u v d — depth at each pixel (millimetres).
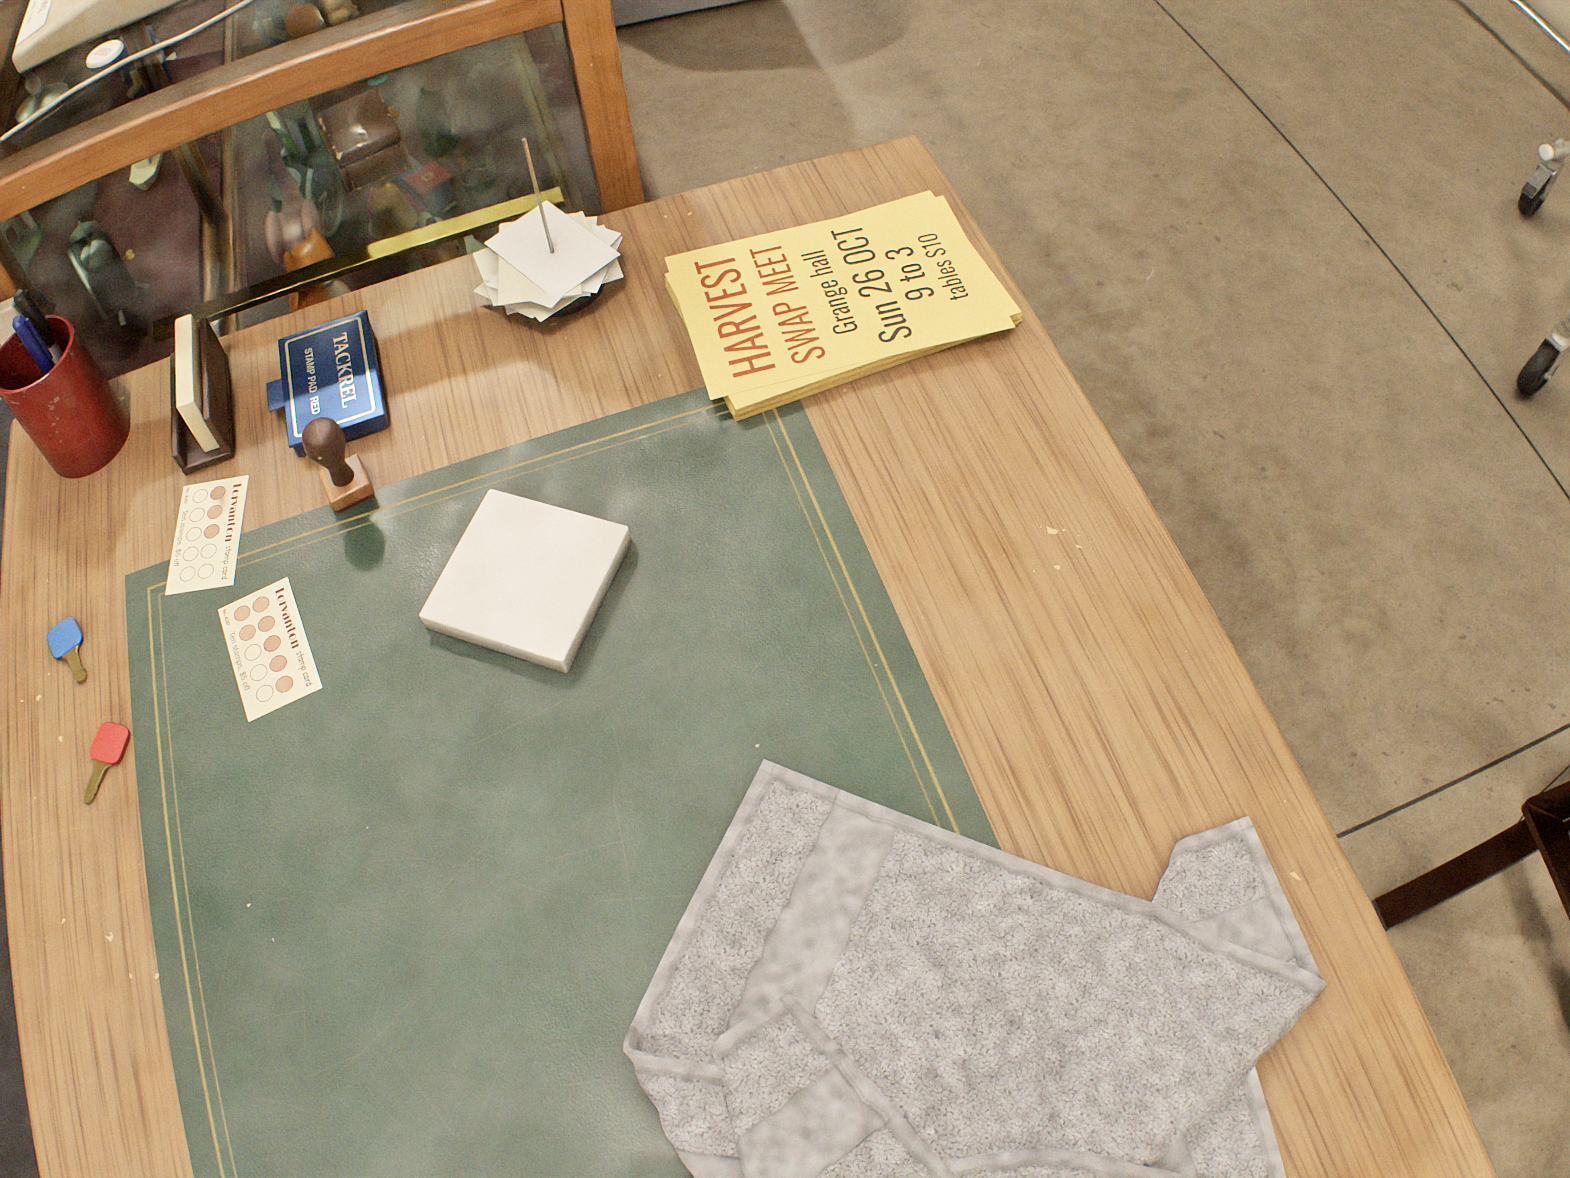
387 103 1752
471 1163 594
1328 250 1939
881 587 756
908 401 828
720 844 674
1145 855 663
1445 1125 573
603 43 847
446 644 750
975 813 681
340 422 824
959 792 687
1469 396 1774
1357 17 2307
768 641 741
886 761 699
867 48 2253
